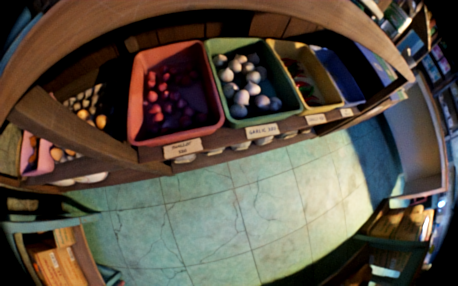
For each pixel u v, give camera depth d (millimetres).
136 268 522
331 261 639
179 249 615
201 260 608
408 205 849
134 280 481
